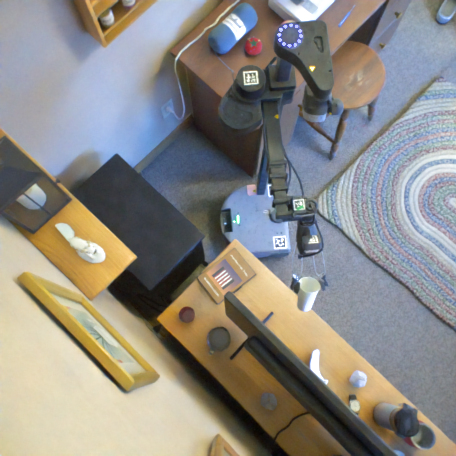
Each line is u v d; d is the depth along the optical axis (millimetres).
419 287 2582
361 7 2109
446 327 2554
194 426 1078
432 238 2648
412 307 2575
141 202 2066
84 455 468
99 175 2092
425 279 2598
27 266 1033
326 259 2627
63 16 1537
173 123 2641
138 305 2564
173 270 2103
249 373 1952
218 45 1992
